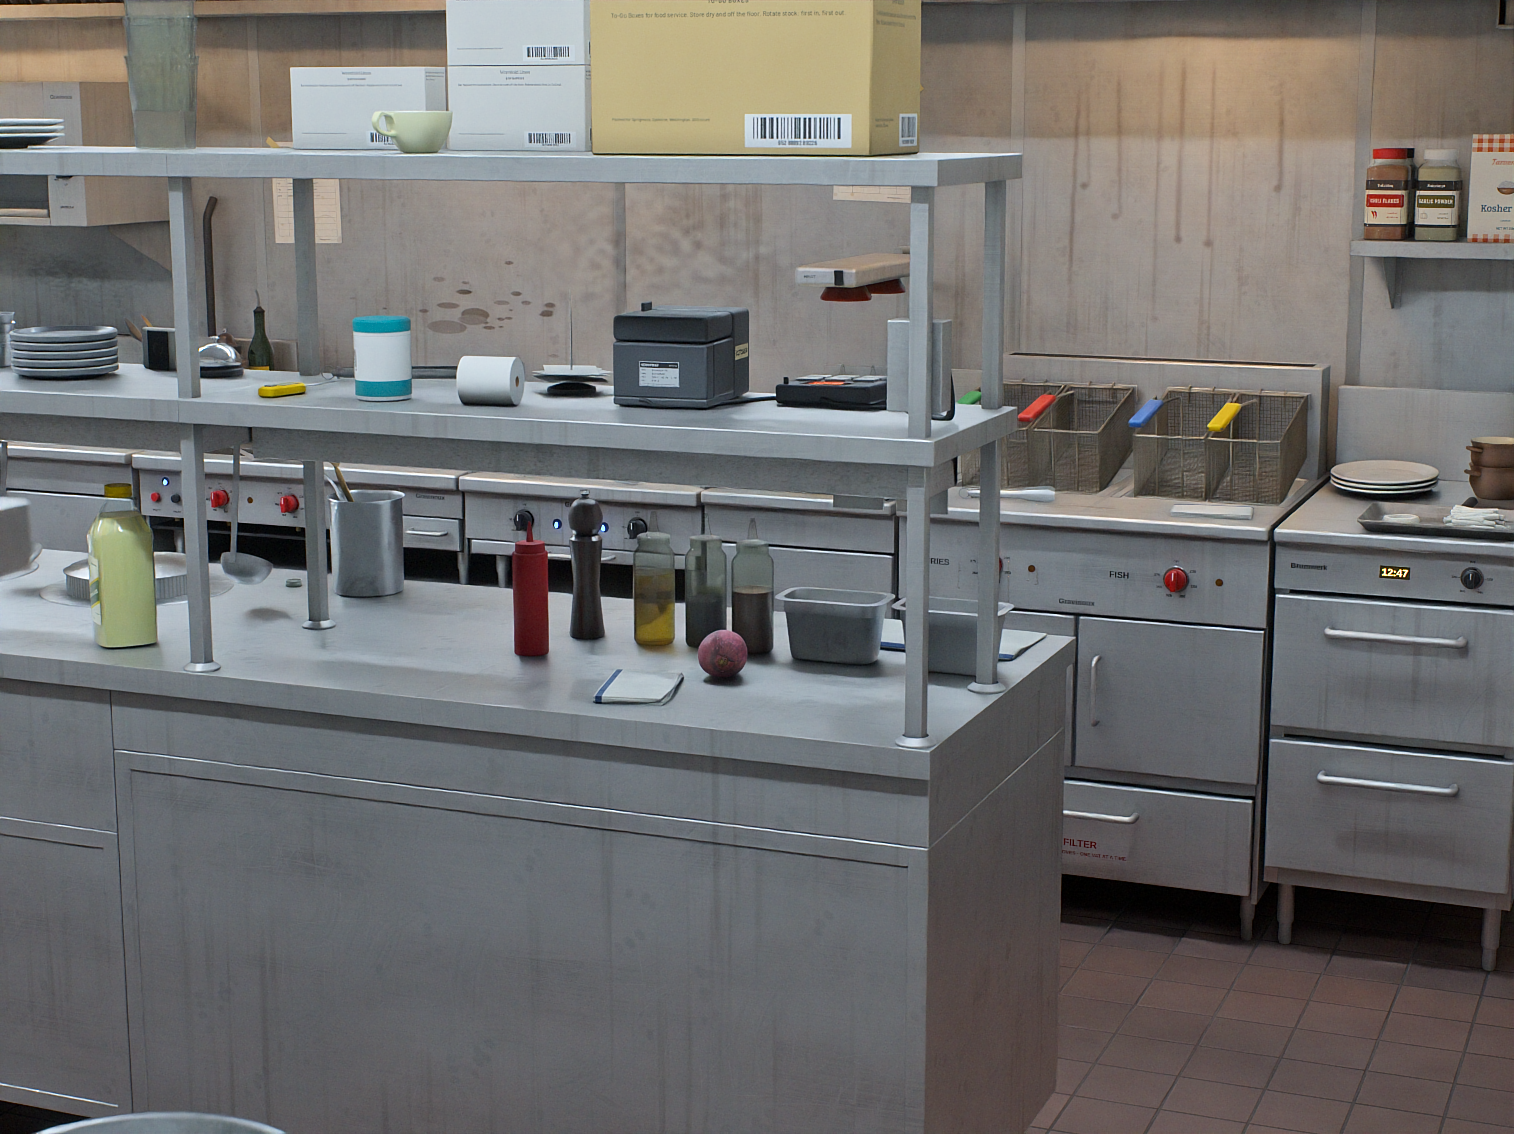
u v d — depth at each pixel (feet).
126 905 12.263
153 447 12.083
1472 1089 14.184
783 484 10.797
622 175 10.435
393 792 11.513
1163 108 18.607
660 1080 11.235
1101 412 18.411
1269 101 18.291
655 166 10.368
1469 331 18.030
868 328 19.857
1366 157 18.086
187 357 11.543
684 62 10.466
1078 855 16.835
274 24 21.502
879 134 10.364
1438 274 18.042
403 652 12.245
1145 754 16.515
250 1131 5.795
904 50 10.648
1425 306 18.120
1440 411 17.743
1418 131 17.914
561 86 11.473
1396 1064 14.554
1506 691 15.489
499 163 10.653
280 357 21.532
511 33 11.529
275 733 11.716
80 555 14.890
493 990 11.504
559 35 11.430
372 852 11.630
